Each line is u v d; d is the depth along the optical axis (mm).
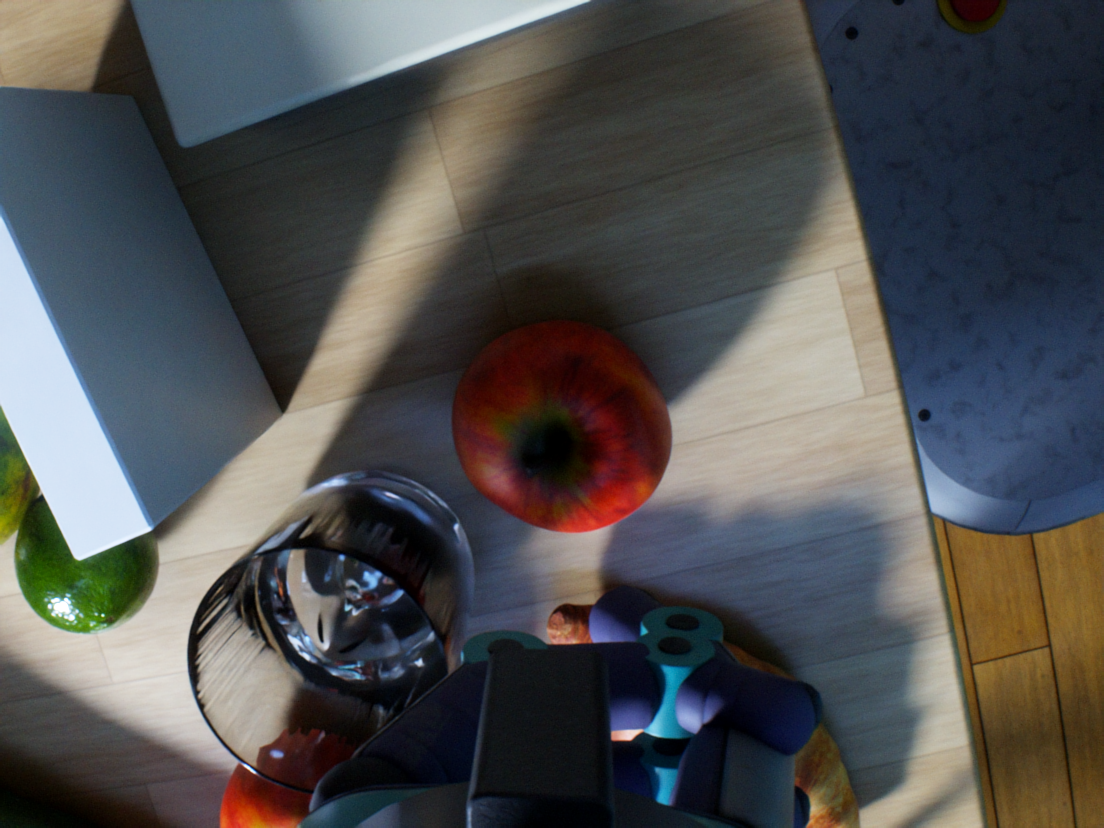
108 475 302
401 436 414
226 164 416
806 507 383
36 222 314
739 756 171
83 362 305
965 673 1038
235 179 416
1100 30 728
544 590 409
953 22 750
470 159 395
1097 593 999
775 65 367
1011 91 749
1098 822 1022
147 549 410
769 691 178
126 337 334
